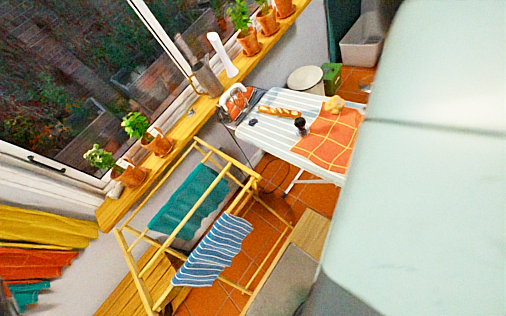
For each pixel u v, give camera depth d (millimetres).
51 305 1179
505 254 69
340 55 2266
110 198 1112
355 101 1894
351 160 102
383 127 81
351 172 98
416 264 85
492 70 61
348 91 1991
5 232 864
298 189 1681
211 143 1513
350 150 741
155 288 1265
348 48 1994
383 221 89
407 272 88
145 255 1432
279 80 1764
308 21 1722
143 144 1053
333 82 1910
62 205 1006
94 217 1133
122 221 1259
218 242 777
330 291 118
